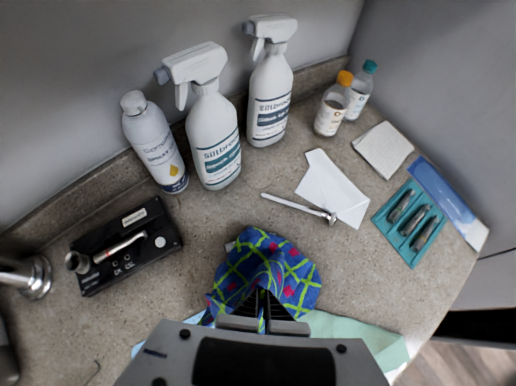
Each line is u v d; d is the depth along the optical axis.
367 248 0.412
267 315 0.154
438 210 0.456
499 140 0.345
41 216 0.314
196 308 0.348
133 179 0.422
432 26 0.345
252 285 0.213
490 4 0.237
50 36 0.172
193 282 0.367
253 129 0.447
